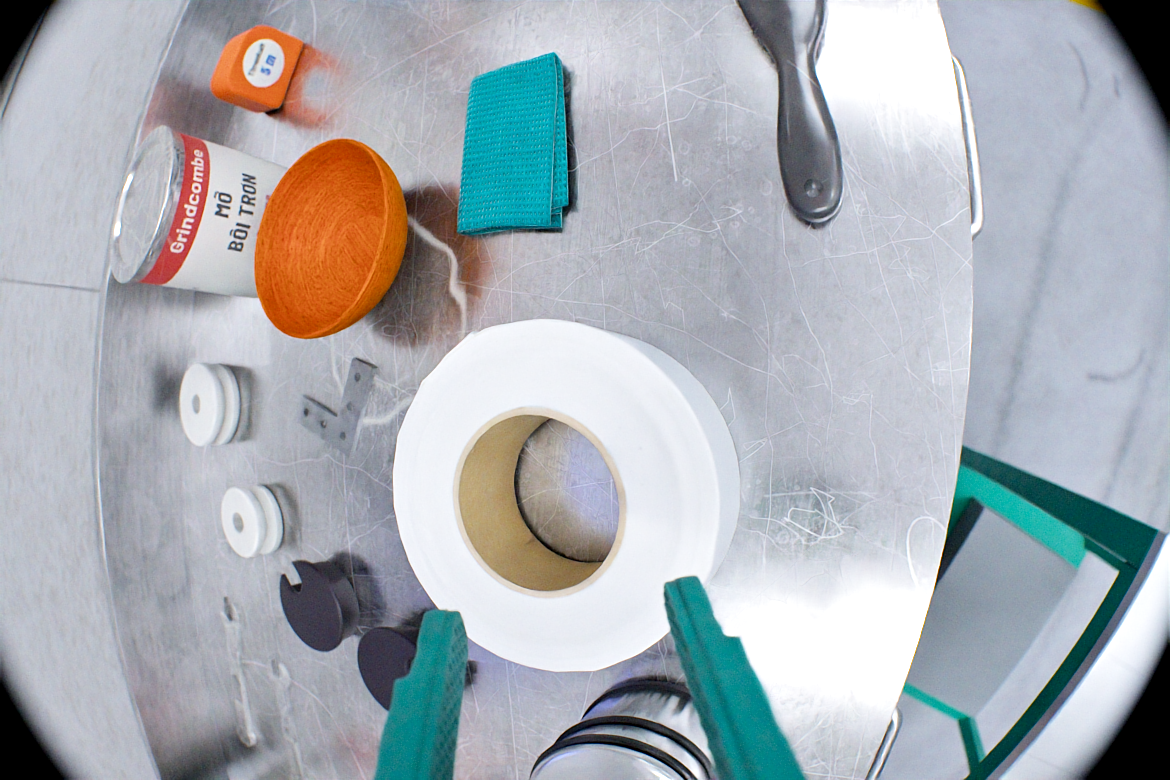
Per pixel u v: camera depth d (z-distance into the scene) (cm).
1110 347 80.2
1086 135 79.8
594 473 29.7
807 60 24.1
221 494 43.5
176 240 29.4
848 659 24.0
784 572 25.7
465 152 32.2
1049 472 86.5
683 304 28.1
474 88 32.2
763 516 26.2
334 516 37.3
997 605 70.4
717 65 27.3
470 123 32.2
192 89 40.7
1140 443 75.7
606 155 29.8
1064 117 82.2
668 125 28.4
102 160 39.9
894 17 23.1
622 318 29.3
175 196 28.1
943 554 80.8
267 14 45.4
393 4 37.2
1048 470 86.7
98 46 34.7
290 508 39.3
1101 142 78.0
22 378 35.0
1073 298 84.5
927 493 23.0
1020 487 49.0
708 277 27.6
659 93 28.6
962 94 29.9
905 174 23.5
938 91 22.5
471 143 32.0
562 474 30.4
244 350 42.0
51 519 38.1
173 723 41.9
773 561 25.9
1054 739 20.5
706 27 27.5
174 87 38.8
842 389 24.9
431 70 35.0
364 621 36.3
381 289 30.8
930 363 23.2
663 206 28.5
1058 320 86.3
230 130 45.5
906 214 23.6
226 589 43.8
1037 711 23.4
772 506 26.1
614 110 29.7
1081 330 83.7
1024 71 85.6
